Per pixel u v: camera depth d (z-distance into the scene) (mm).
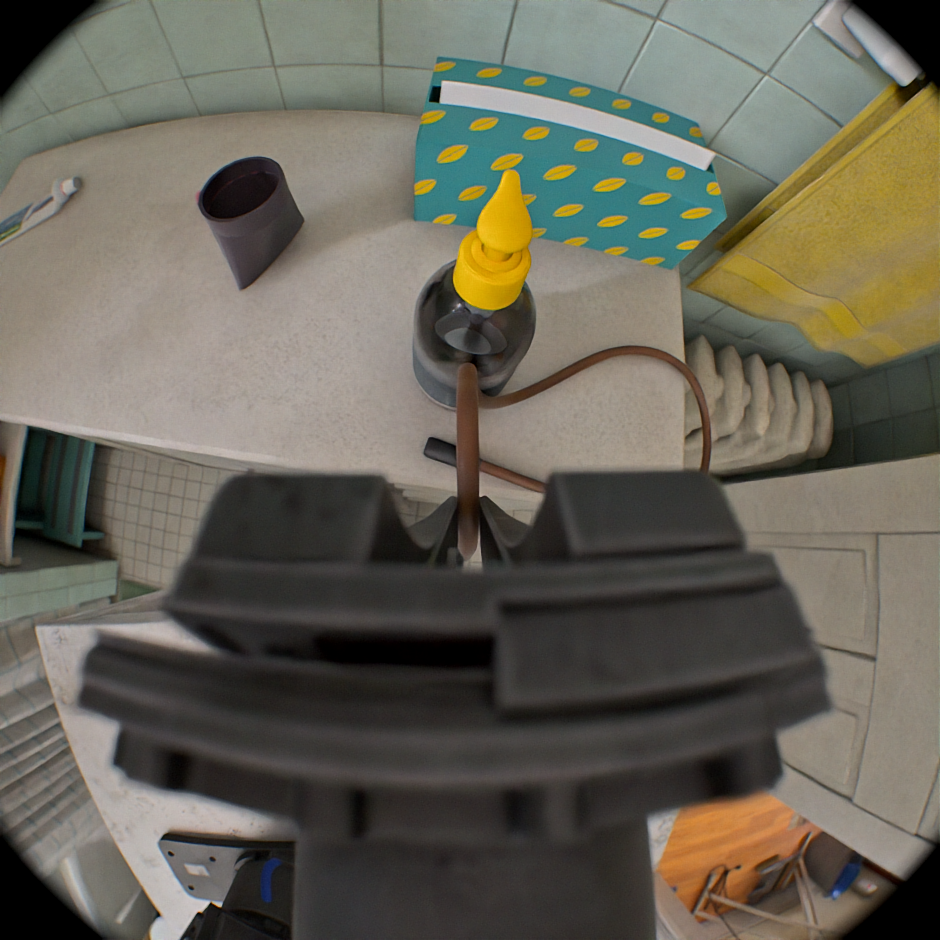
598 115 220
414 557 60
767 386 590
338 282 283
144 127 275
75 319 248
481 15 215
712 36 187
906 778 314
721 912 1047
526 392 274
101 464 978
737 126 270
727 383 591
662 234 279
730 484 818
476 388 147
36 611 607
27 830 342
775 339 643
